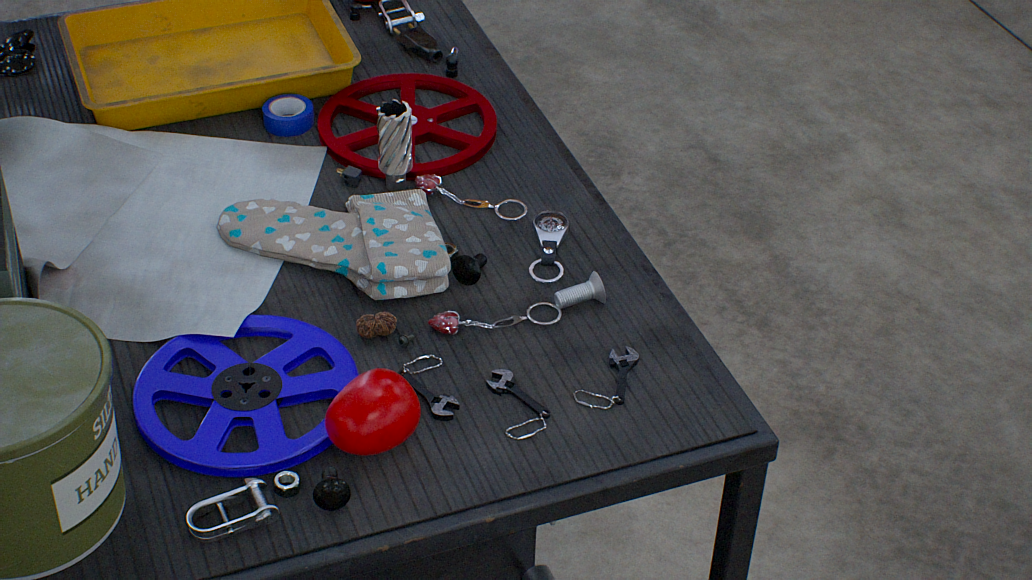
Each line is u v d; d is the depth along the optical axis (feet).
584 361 4.117
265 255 4.427
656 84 11.383
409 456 3.824
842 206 10.231
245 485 3.689
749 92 11.326
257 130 4.950
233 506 3.681
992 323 9.321
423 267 4.234
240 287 4.320
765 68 11.599
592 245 4.518
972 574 7.774
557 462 3.821
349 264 4.325
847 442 8.490
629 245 4.538
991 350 9.126
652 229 9.981
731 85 11.397
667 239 9.900
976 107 11.236
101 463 3.459
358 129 4.969
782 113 11.112
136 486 3.724
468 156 4.799
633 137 10.820
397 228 4.394
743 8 12.318
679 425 3.934
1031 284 9.627
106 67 5.209
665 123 10.972
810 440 8.495
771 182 10.429
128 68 5.207
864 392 8.811
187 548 3.575
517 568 3.863
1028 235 10.027
